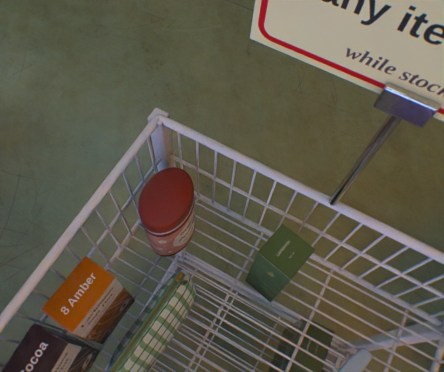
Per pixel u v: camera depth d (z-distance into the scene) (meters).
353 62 0.300
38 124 1.448
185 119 1.470
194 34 1.646
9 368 0.428
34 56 1.580
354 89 1.544
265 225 1.304
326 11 0.277
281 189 1.359
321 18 0.284
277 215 1.319
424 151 1.434
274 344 1.152
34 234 1.275
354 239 1.290
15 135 1.427
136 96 1.509
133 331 0.508
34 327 0.446
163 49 1.609
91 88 1.520
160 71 1.562
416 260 1.265
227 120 1.472
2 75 1.537
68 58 1.579
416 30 0.256
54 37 1.624
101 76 1.545
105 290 0.464
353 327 1.176
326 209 1.332
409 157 1.422
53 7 1.694
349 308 1.199
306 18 0.290
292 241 0.492
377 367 1.132
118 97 1.505
